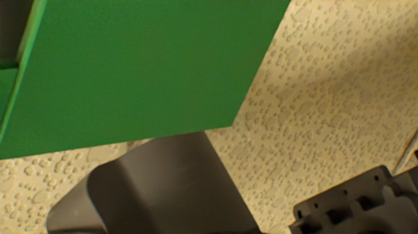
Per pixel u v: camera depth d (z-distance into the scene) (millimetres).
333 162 592
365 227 469
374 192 467
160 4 247
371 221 465
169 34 256
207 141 427
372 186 467
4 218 463
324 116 554
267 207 584
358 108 568
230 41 271
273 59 496
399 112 597
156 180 406
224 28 266
